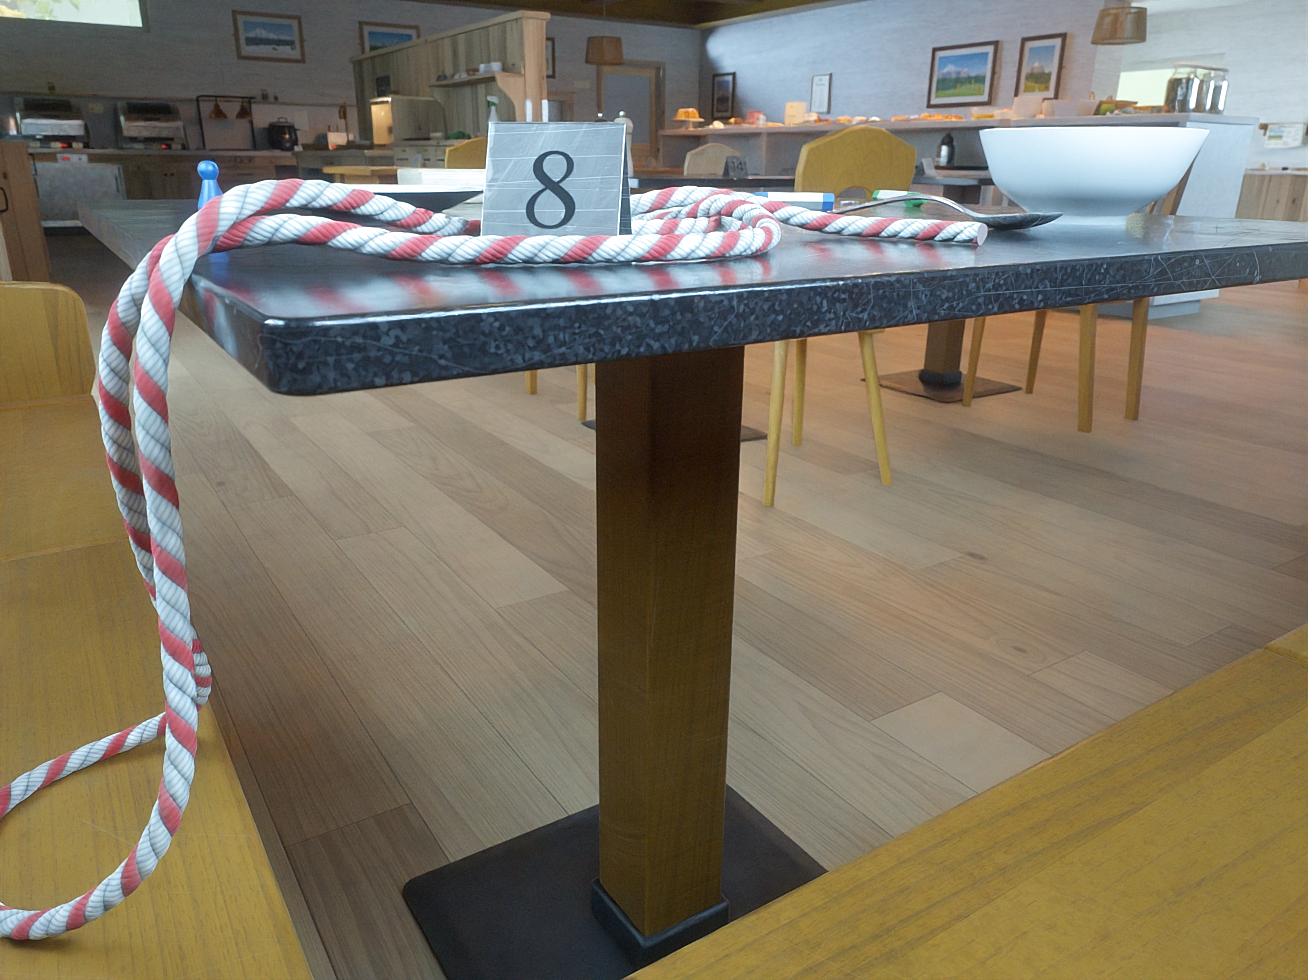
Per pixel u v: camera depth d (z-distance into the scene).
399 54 7.665
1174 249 0.482
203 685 0.490
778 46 12.273
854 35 11.178
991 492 2.390
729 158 2.774
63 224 9.495
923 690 1.489
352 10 10.987
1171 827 0.481
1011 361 3.980
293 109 10.931
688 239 0.393
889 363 3.915
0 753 0.531
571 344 0.295
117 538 0.834
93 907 0.377
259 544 2.023
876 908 0.427
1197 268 0.483
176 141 10.384
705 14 12.943
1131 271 0.452
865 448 2.747
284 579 1.857
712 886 0.966
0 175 5.671
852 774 1.283
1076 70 8.979
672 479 0.785
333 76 11.075
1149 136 0.617
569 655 1.583
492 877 1.070
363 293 0.296
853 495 2.358
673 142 8.316
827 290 0.348
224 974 0.389
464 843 1.146
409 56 7.493
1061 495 2.374
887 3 10.695
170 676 0.364
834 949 0.404
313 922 1.025
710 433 0.793
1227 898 0.435
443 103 6.858
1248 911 0.427
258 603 1.756
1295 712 0.584
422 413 3.073
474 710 1.423
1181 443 2.829
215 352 3.993
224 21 10.322
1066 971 0.395
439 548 2.012
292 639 1.626
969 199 3.271
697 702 0.877
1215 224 0.692
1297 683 0.617
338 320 0.255
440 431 2.873
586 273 0.354
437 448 2.705
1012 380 3.630
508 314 0.281
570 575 1.888
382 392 3.343
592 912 1.022
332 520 2.161
